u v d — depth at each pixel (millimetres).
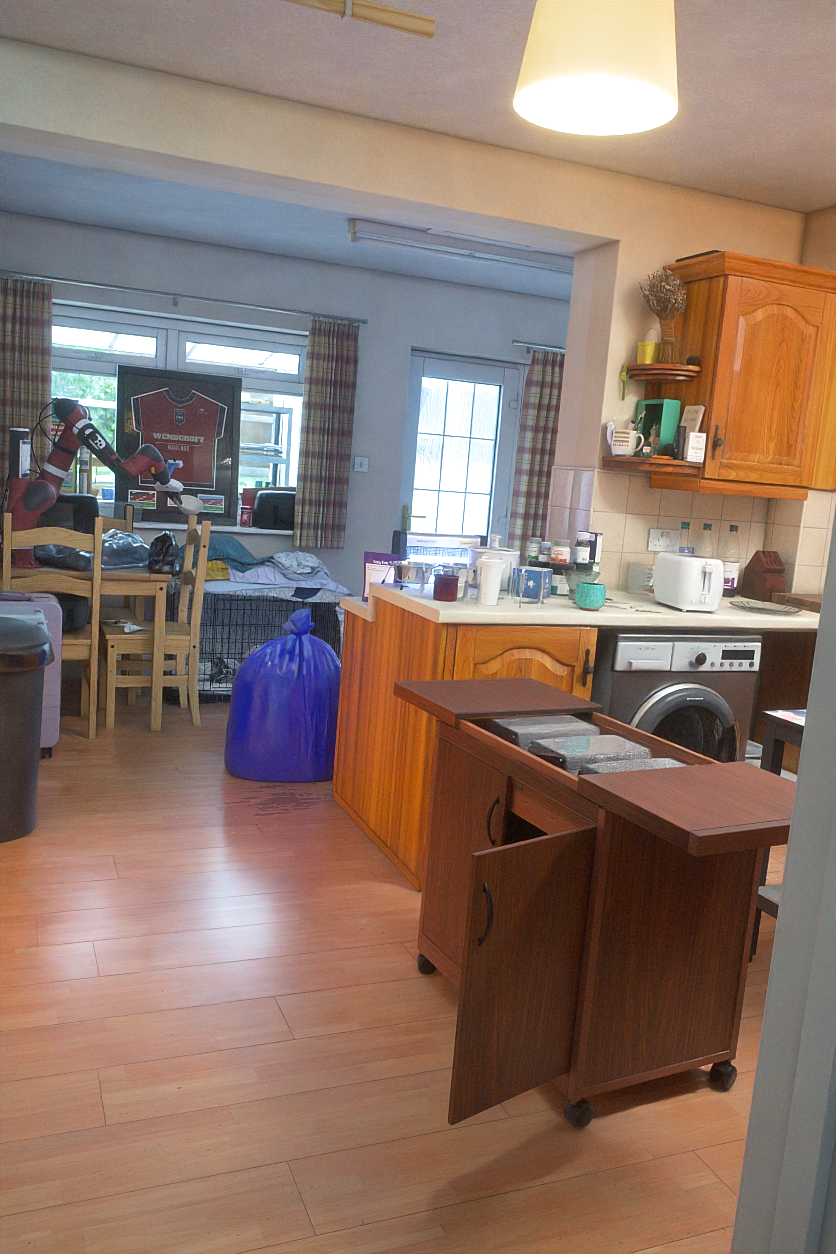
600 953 2083
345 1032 2417
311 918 3001
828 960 623
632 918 2107
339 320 5976
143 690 5620
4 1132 1976
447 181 3502
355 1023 2459
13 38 2931
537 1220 1857
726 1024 2298
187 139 3165
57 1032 2322
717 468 3729
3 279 5181
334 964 2739
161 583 4722
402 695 2812
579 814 2095
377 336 6079
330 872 3347
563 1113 2146
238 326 5916
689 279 3787
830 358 3963
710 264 3647
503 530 6799
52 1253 1692
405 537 3863
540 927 1987
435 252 4967
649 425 3964
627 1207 1909
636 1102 2235
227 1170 1921
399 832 3420
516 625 3207
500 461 6703
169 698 5356
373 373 6109
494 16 2540
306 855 3474
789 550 4137
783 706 4266
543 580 3559
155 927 2867
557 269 5557
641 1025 2174
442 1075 2277
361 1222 1817
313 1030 2414
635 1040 2173
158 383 5801
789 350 3763
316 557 6172
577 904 2049
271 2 2563
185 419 5874
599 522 3959
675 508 4082
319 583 5587
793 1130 649
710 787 2085
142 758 4401
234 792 4058
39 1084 2131
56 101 3011
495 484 6718
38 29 2852
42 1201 1805
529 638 3220
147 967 2643
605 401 3885
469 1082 1932
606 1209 1899
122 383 5710
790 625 3614
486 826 2370
